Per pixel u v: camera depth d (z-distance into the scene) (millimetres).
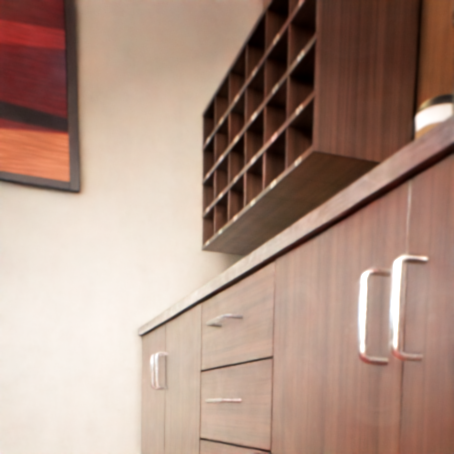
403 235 728
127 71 2264
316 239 942
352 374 836
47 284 2202
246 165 1823
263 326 1147
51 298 2209
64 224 2213
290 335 1031
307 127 1553
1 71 2116
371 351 791
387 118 1468
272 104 1682
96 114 2234
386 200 763
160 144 2314
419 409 694
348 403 846
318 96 1406
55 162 2182
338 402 872
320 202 1742
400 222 734
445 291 655
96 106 2233
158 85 2303
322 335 921
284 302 1055
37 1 2146
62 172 2191
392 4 1457
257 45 1828
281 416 1066
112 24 2241
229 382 1337
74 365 2245
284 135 1598
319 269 931
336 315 880
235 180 1915
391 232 751
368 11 1437
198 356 1574
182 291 2367
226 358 1357
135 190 2290
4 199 2145
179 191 2345
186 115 2342
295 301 1013
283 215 1860
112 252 2272
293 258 1021
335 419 881
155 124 2305
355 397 828
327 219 882
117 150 2263
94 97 2230
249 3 2405
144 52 2282
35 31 2147
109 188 2259
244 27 2402
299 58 1481
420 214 698
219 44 2373
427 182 688
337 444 875
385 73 1460
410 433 710
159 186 2319
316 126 1408
